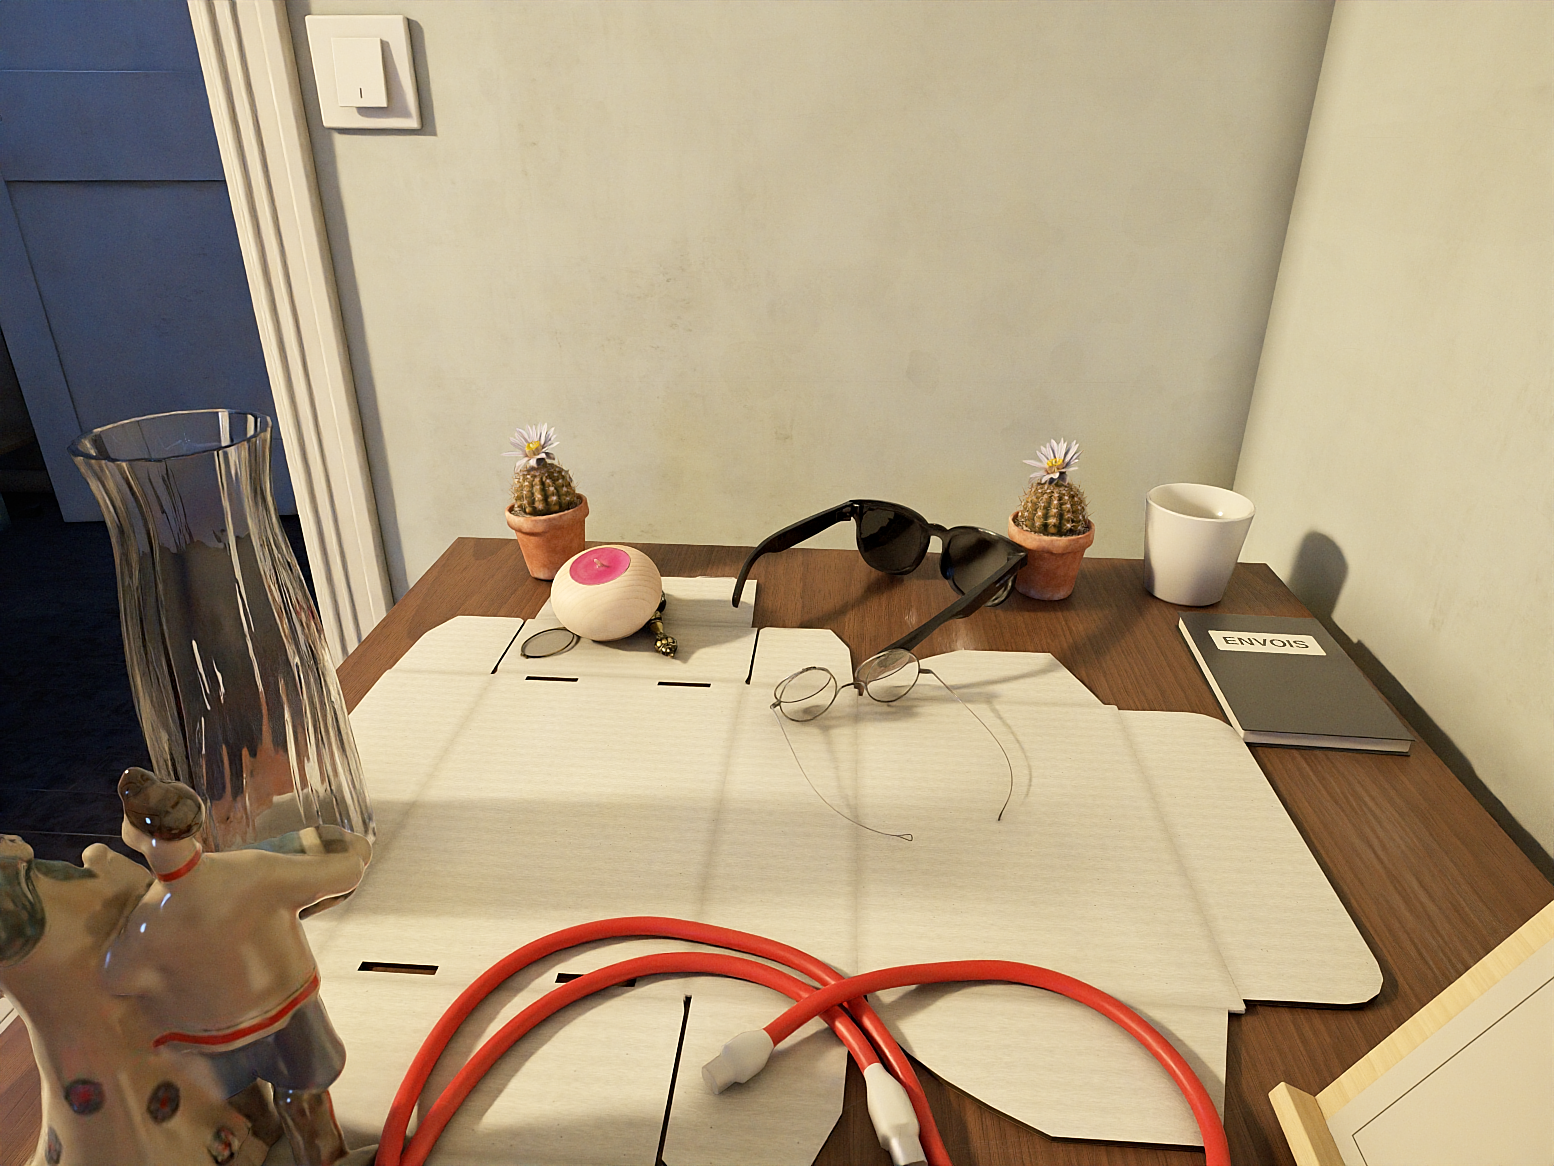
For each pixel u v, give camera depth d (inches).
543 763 20.73
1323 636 25.19
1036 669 24.23
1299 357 30.61
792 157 31.90
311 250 33.72
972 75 30.55
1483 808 19.73
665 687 23.44
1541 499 19.77
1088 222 32.10
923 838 18.66
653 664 24.40
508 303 34.53
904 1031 14.78
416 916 16.82
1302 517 30.05
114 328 102.02
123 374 104.01
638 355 34.98
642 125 31.81
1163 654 25.19
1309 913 16.93
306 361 35.60
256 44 31.30
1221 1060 14.33
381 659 24.79
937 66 30.51
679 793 19.85
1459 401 22.53
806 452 36.06
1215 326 33.19
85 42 91.38
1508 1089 11.26
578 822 19.04
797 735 21.69
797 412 35.45
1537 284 20.10
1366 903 17.36
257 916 11.43
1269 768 20.88
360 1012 15.05
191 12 31.90
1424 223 24.15
